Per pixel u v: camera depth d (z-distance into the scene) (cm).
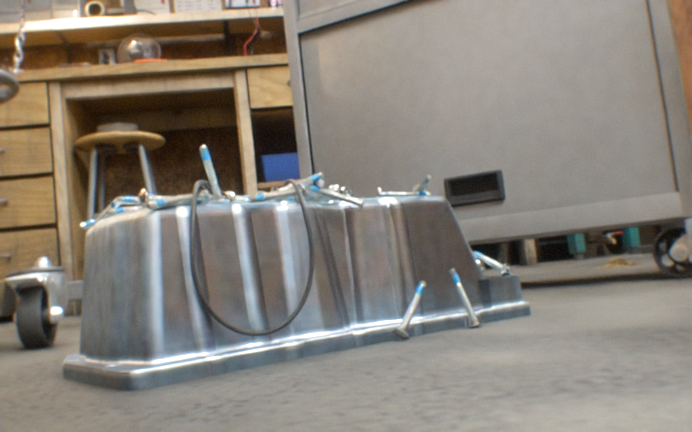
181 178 317.8
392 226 60.3
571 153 104.1
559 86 105.3
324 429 26.8
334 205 60.1
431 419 26.6
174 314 48.2
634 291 82.4
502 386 31.8
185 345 48.0
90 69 256.7
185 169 318.4
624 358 35.9
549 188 105.5
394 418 27.5
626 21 101.0
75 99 262.8
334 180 123.2
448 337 53.8
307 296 52.6
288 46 127.3
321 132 124.8
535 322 58.5
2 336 142.2
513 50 108.8
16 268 247.8
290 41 127.1
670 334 42.7
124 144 265.0
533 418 25.1
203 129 321.2
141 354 47.4
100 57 314.1
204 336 48.6
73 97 260.0
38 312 89.8
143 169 257.2
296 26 126.8
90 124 299.9
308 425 27.9
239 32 323.8
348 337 53.4
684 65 154.8
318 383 38.1
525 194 107.2
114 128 312.3
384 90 119.1
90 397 42.2
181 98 299.5
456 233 64.5
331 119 123.9
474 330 57.0
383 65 119.3
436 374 37.0
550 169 105.5
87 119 294.9
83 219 270.5
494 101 109.9
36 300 90.4
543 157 106.1
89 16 295.7
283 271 54.2
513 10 109.0
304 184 58.2
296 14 127.8
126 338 49.4
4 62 314.3
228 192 57.3
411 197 62.8
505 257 319.9
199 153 319.9
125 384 43.6
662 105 98.4
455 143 112.7
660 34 97.7
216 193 55.5
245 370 46.9
